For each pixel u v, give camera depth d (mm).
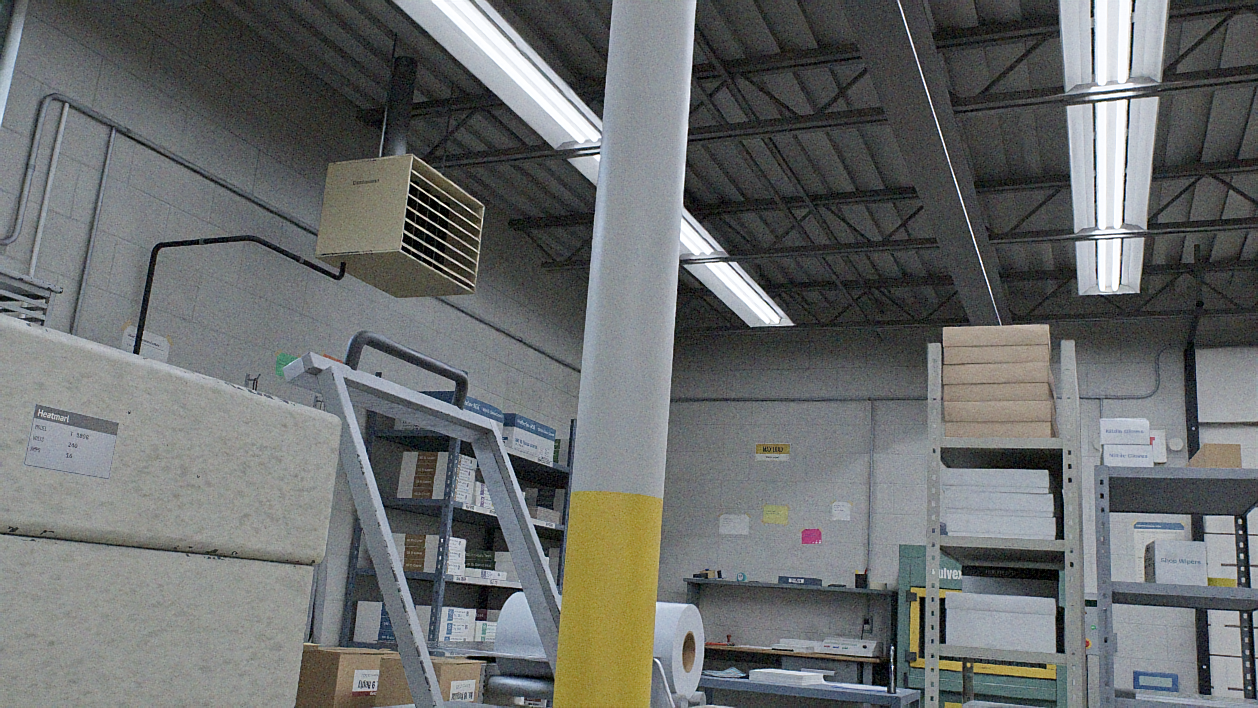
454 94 4984
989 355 3181
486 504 5345
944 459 3382
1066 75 3802
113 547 840
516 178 5915
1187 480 2974
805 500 7575
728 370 8032
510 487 1842
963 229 4564
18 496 760
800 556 7494
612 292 1342
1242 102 4601
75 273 3759
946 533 6650
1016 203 5843
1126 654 6584
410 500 5032
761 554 7604
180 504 894
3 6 3610
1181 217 5863
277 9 4364
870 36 3134
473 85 4883
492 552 5597
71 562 805
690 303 8172
